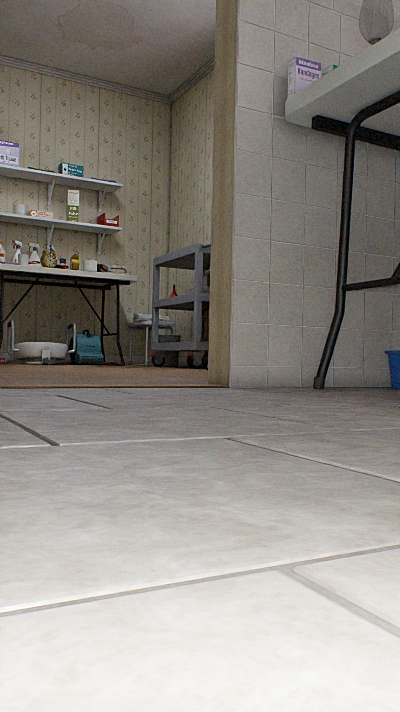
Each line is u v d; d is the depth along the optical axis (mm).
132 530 253
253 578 199
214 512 286
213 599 181
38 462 408
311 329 1650
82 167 5141
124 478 361
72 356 4981
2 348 5043
